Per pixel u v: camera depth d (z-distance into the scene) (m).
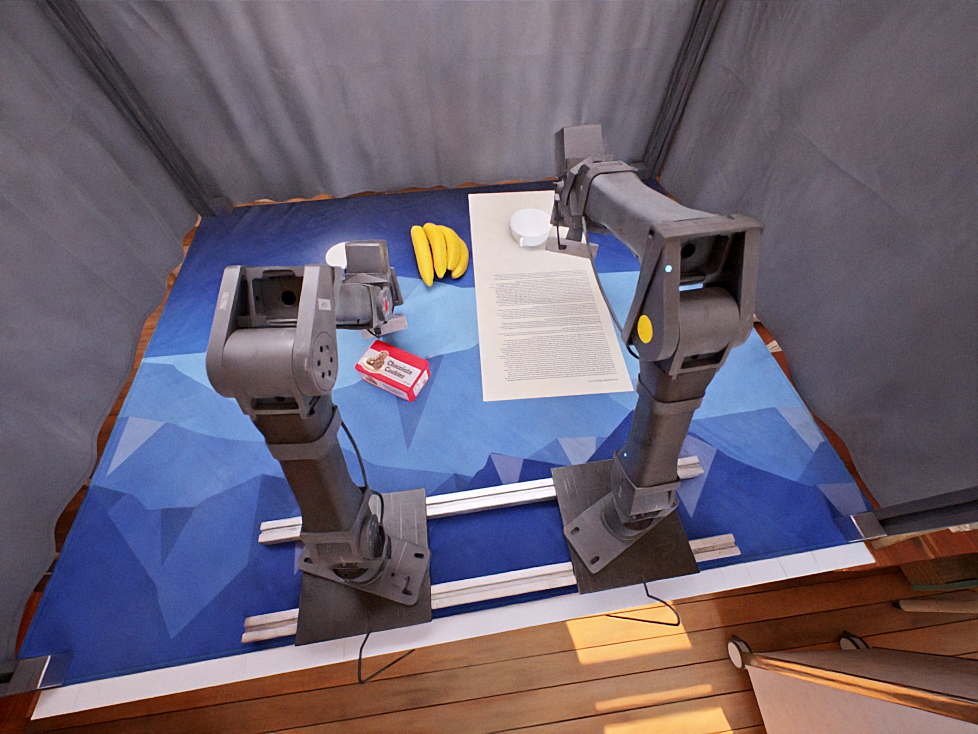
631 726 1.140
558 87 0.966
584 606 0.569
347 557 0.454
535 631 1.266
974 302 0.494
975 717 0.600
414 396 0.746
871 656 1.041
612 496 0.545
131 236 0.840
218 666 0.529
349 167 1.058
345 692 1.180
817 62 0.668
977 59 0.472
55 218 0.676
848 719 0.822
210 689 1.182
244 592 0.574
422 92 0.931
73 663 0.527
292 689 1.183
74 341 0.676
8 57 0.622
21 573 0.557
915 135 0.543
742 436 0.714
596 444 0.704
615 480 0.524
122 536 0.615
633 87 0.994
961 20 0.478
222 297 0.326
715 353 0.359
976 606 1.072
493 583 0.557
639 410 0.424
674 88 0.967
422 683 1.192
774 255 0.794
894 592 1.332
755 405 0.749
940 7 0.495
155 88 0.838
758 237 0.313
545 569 0.566
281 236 1.016
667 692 1.183
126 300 0.811
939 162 0.521
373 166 1.061
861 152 0.609
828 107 0.650
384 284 0.596
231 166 1.006
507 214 1.071
